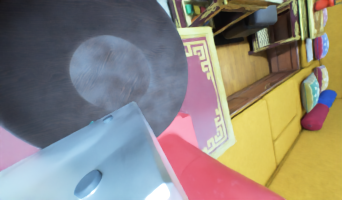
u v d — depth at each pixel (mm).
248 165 814
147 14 133
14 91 78
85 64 127
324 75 1556
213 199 88
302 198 798
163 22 141
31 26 84
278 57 1754
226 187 92
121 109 78
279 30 1647
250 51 1576
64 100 111
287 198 821
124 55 152
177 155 150
